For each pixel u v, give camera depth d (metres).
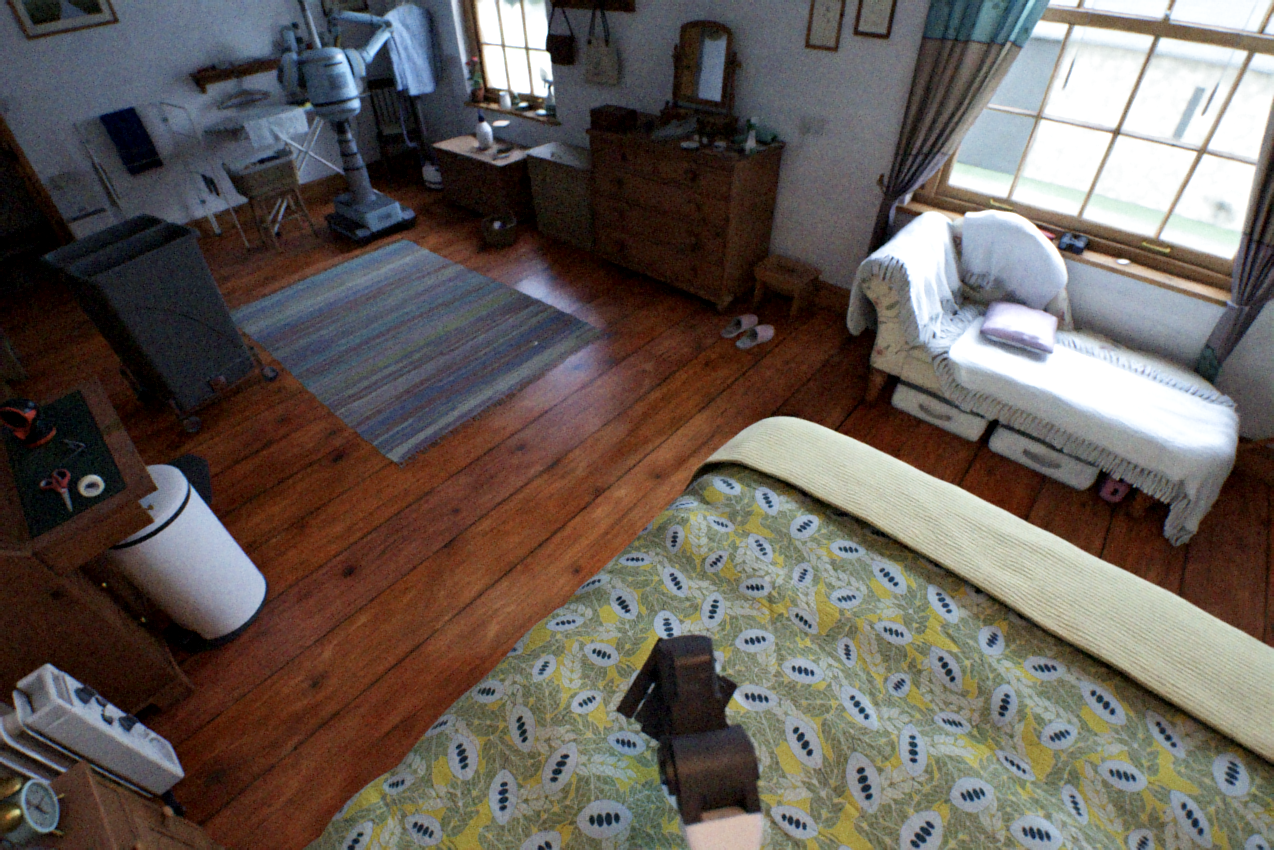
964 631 1.118
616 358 3.135
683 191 3.132
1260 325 2.101
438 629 1.967
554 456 2.587
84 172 3.805
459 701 1.141
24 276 4.209
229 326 2.760
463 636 1.946
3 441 1.618
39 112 3.482
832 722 0.995
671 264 3.476
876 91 2.662
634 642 1.138
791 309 3.307
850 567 1.251
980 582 1.177
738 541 1.324
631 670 1.091
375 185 5.332
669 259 3.466
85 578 1.564
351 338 3.349
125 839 1.042
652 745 0.984
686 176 3.023
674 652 0.551
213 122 4.277
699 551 1.312
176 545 1.672
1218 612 1.892
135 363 2.676
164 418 2.853
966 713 1.012
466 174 4.465
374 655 1.897
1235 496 2.280
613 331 3.334
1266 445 2.272
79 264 2.304
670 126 3.116
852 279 3.261
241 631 1.956
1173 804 0.862
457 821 0.915
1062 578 1.191
